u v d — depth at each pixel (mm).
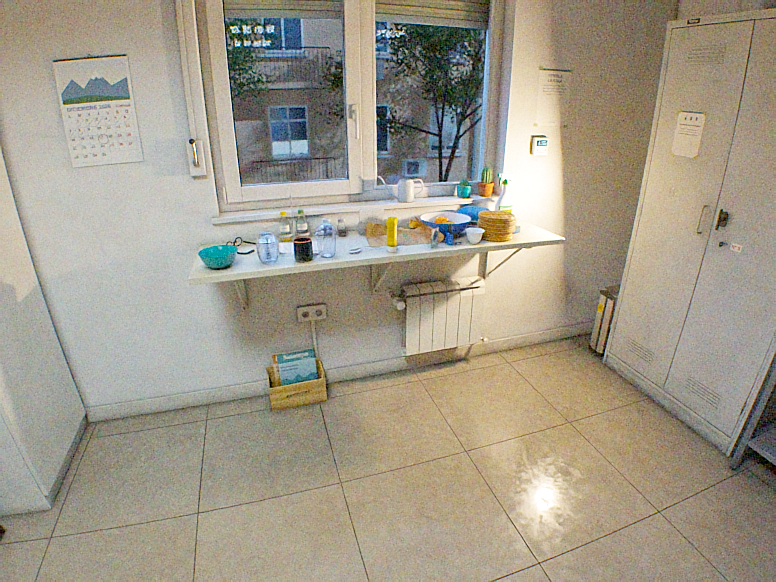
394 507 1655
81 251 1761
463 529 1558
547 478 1778
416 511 1637
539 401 2271
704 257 1857
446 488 1742
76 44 1456
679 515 1560
